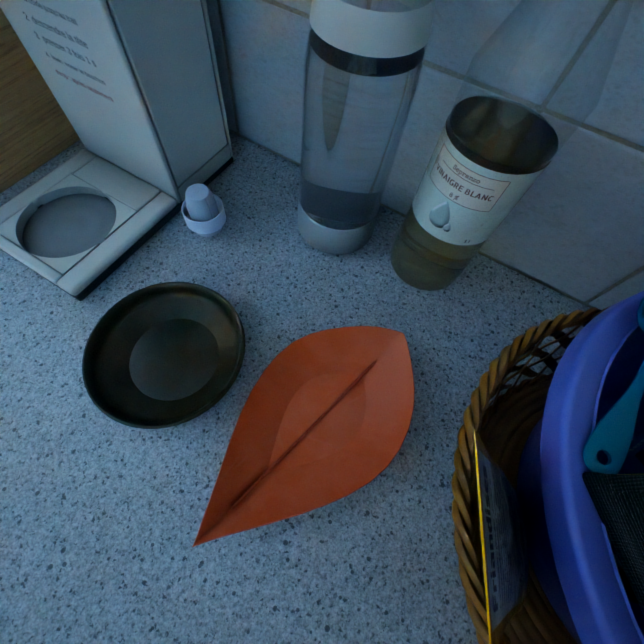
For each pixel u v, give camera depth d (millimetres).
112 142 346
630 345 240
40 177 392
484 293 365
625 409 171
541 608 242
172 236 369
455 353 332
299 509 244
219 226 358
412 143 331
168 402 286
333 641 231
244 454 265
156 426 256
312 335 302
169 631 227
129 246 340
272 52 334
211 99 338
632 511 142
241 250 367
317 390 300
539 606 242
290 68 337
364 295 353
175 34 271
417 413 303
